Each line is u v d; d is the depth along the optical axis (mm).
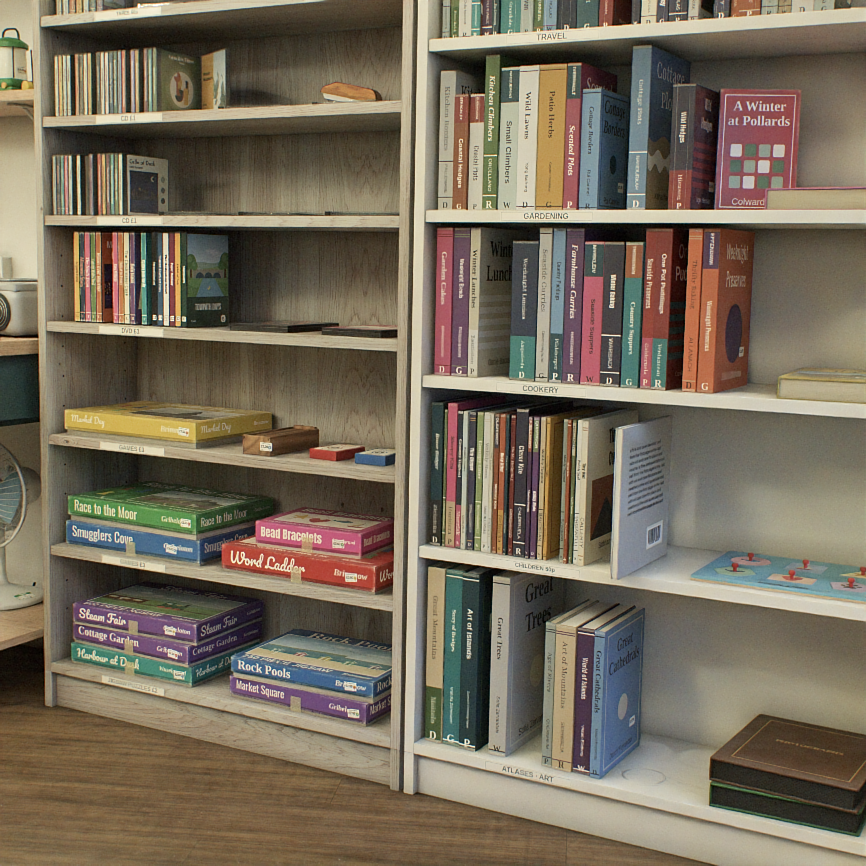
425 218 2312
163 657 2738
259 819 2325
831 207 1995
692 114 2089
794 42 2111
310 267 2771
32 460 3275
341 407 2770
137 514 2729
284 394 2838
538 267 2247
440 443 2367
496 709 2368
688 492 2419
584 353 2220
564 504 2262
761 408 2057
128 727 2767
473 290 2308
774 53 2222
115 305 2715
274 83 2766
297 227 2478
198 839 2241
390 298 2684
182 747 2660
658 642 2479
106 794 2420
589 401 2495
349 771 2529
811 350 2284
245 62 2796
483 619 2379
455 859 2185
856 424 2260
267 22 2589
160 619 2739
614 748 2330
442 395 2420
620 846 2247
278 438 2575
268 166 2796
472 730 2392
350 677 2525
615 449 2132
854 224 2009
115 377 2972
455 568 2406
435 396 2397
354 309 2729
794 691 2362
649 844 2240
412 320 2340
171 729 2740
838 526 2293
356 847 2222
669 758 2383
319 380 2790
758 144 2156
